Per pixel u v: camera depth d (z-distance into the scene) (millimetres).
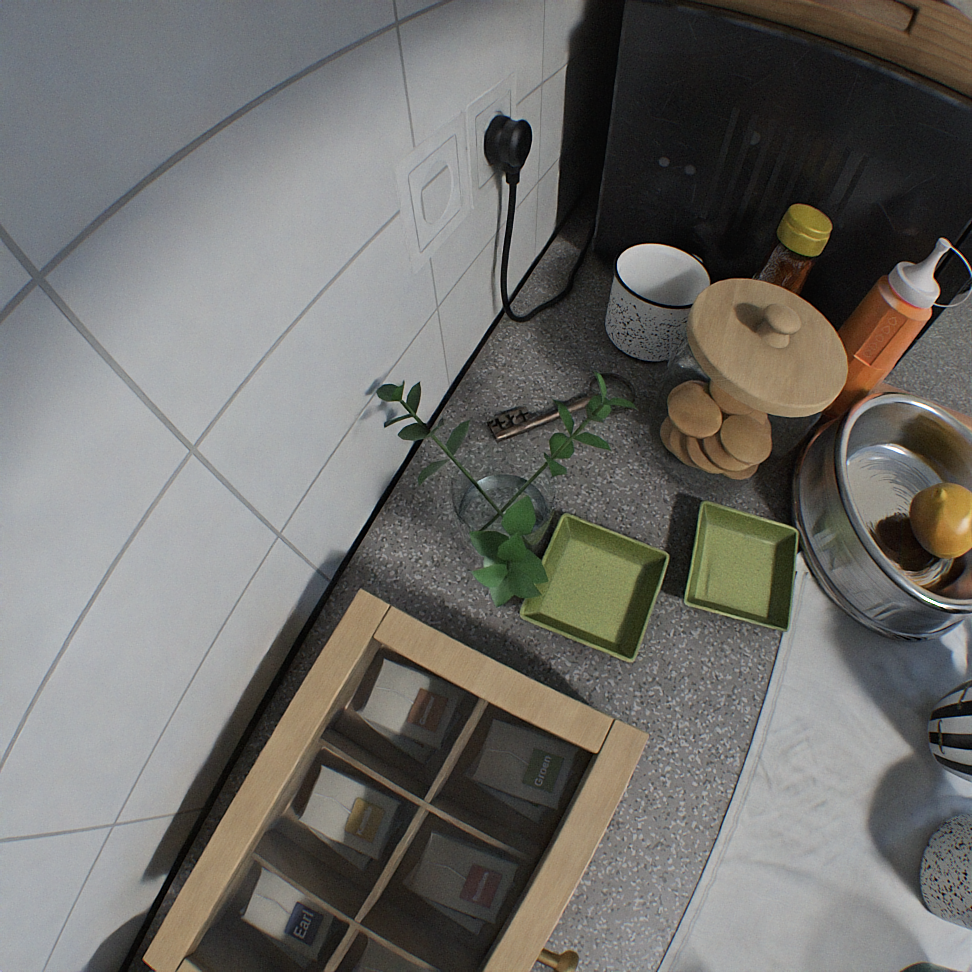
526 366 465
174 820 268
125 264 135
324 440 297
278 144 169
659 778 306
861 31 238
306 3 142
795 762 301
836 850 268
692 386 408
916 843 261
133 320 147
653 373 458
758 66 284
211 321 181
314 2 144
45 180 99
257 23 130
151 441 176
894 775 287
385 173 239
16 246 100
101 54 93
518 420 431
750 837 281
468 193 329
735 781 301
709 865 275
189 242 155
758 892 263
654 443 424
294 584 327
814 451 381
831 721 311
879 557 300
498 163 333
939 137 251
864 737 303
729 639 347
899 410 368
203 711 269
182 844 285
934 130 250
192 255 159
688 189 403
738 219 403
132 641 198
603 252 511
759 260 427
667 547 382
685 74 316
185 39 112
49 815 166
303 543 319
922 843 260
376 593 374
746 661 338
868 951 230
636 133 380
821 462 358
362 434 339
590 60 426
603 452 422
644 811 297
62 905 179
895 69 238
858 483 383
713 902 263
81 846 189
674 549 381
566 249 543
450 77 246
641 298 397
